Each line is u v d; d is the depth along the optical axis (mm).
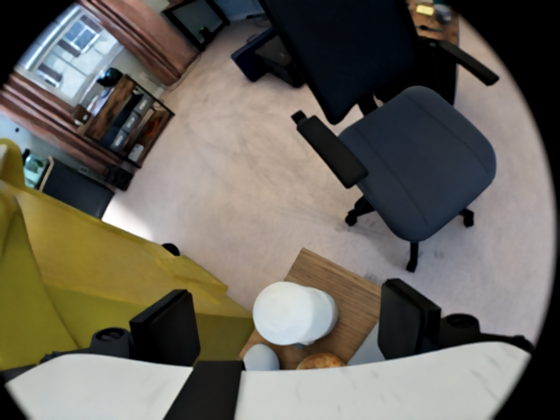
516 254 776
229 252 1485
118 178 2081
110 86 1718
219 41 2397
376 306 402
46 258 464
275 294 308
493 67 964
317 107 1506
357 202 899
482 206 921
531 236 742
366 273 1123
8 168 632
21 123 1381
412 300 73
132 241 1209
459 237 953
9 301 278
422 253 1024
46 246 514
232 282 1421
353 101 758
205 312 774
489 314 786
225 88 1990
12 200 258
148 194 2006
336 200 1287
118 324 518
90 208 2117
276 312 298
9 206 245
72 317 414
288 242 1342
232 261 1459
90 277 551
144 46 1938
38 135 1584
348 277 439
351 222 1175
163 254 1252
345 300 429
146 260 1039
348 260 1178
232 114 1831
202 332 787
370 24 532
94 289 469
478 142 593
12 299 283
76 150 1951
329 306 383
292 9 460
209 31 2430
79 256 616
